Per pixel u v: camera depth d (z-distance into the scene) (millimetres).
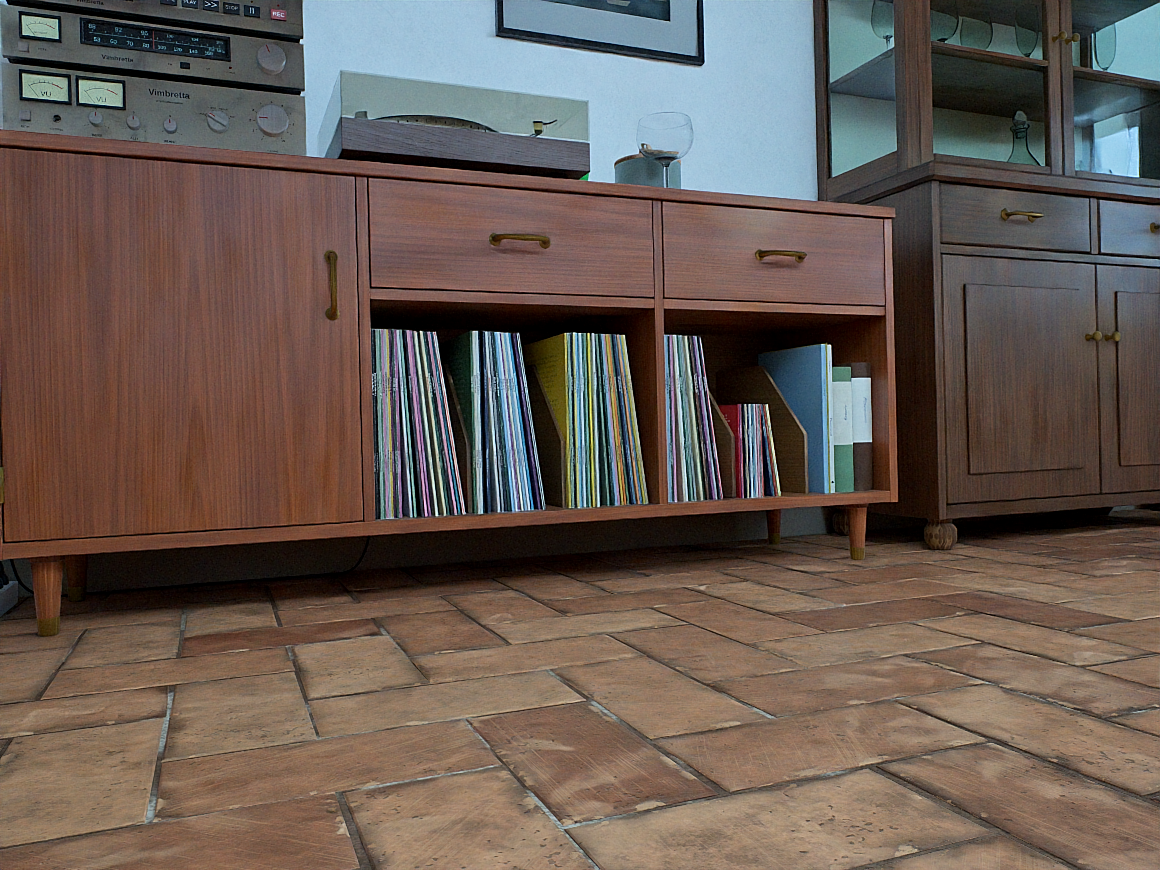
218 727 884
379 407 1498
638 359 1720
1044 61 2185
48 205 1289
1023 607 1356
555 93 2062
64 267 1296
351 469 1445
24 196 1278
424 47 1950
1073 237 2102
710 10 2216
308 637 1273
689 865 582
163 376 1343
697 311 1712
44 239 1287
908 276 2015
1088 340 2114
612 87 2115
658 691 969
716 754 778
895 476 1852
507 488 1582
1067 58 2211
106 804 702
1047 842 601
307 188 1423
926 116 2044
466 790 714
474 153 1525
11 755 817
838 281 1803
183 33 1392
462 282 1515
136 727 890
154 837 642
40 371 1284
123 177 1325
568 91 2074
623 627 1287
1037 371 2049
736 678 1017
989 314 1996
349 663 1120
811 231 1780
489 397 1573
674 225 1666
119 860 608
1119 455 2151
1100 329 2133
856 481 1871
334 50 1879
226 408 1376
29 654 1209
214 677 1069
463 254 1516
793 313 1779
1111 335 2127
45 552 1285
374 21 1910
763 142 2270
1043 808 654
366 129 1458
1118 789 688
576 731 846
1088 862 573
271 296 1401
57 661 1166
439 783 729
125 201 1326
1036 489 2053
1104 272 2140
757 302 1735
